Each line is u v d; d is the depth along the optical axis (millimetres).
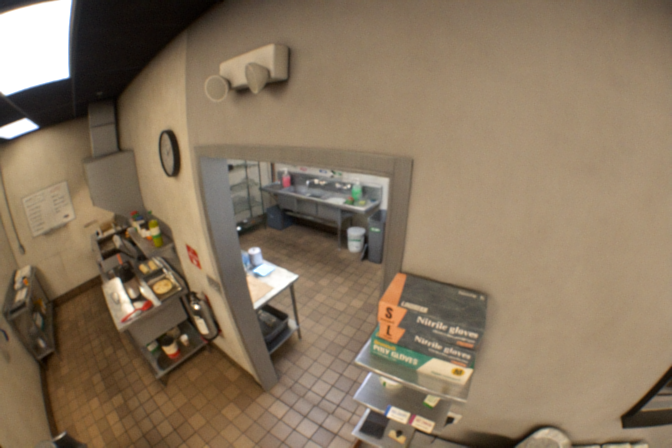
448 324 486
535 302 524
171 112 1126
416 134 556
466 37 415
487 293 590
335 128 656
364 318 2882
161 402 1464
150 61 1160
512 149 457
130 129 1729
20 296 940
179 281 1862
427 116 528
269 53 592
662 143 237
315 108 664
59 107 1151
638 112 259
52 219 1887
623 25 198
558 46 319
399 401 689
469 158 513
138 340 1468
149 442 1041
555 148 404
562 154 399
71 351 1442
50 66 443
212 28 764
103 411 1063
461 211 563
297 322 2380
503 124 449
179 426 1311
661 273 293
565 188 416
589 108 331
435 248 628
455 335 486
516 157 457
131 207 1894
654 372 298
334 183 4527
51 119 1359
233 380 1922
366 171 646
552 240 464
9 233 1113
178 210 1433
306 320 2813
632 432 327
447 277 636
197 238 1381
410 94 528
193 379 1819
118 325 1279
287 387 1947
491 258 558
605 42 248
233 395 1768
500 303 578
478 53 418
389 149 602
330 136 672
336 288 3416
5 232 1036
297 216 4907
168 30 802
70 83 820
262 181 5292
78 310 2074
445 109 502
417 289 589
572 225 428
